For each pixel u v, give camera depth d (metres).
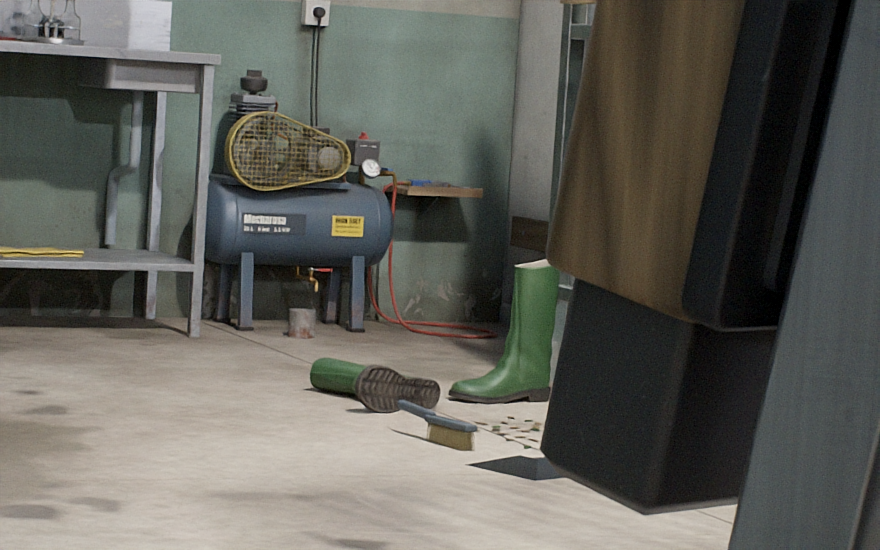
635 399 0.328
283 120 7.728
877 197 0.295
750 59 0.301
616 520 4.584
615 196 0.324
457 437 5.324
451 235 8.024
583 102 0.329
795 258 0.304
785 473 0.306
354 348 7.118
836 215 0.299
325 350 7.022
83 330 7.139
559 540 4.349
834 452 0.300
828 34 0.301
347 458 5.110
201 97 7.086
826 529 0.301
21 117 7.367
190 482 4.702
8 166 7.366
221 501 4.521
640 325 0.327
